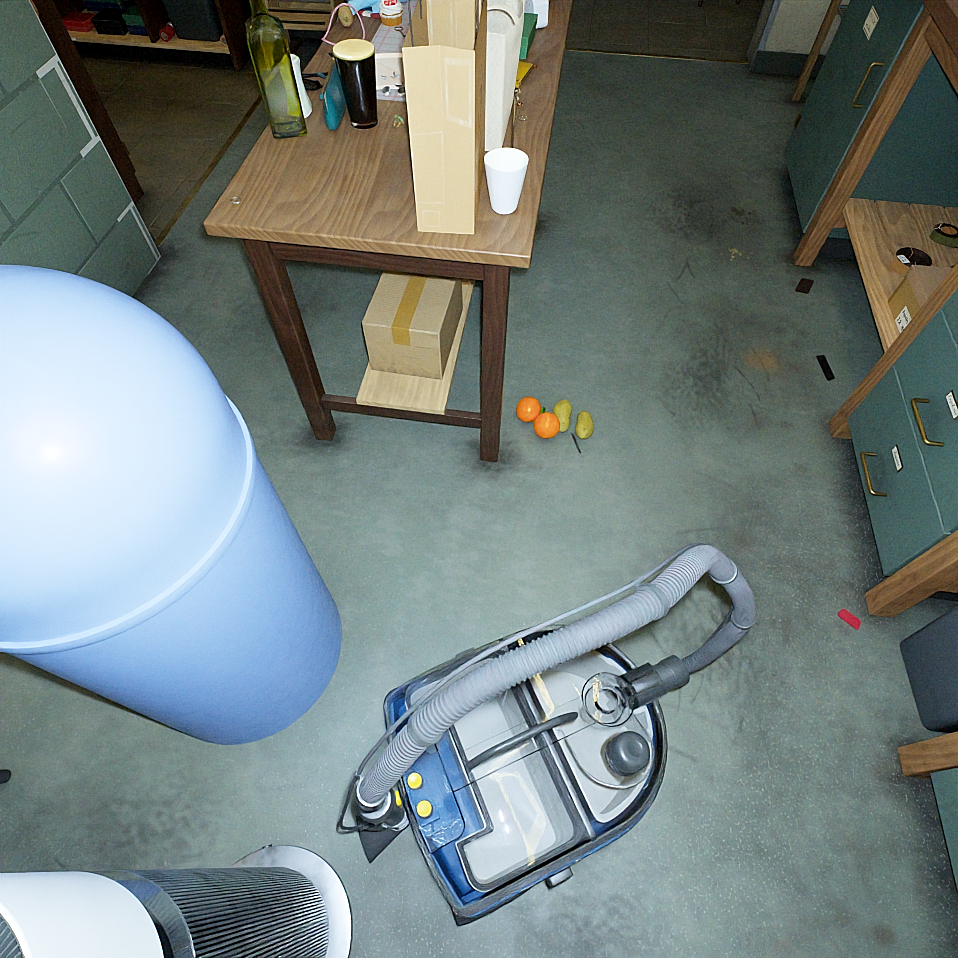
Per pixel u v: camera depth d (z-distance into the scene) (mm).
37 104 1679
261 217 1179
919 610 1548
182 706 1047
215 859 1241
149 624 790
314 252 1262
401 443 1824
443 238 1148
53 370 606
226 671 1011
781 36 3015
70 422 607
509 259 1134
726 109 2942
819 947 1171
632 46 3311
